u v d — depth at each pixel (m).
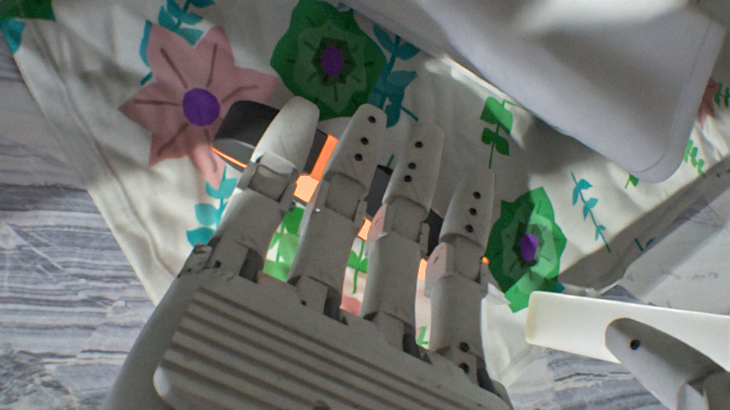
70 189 0.219
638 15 0.304
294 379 0.087
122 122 0.228
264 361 0.087
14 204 0.209
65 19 0.211
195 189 0.244
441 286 0.164
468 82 0.327
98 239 0.224
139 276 0.231
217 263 0.128
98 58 0.222
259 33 0.260
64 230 0.218
